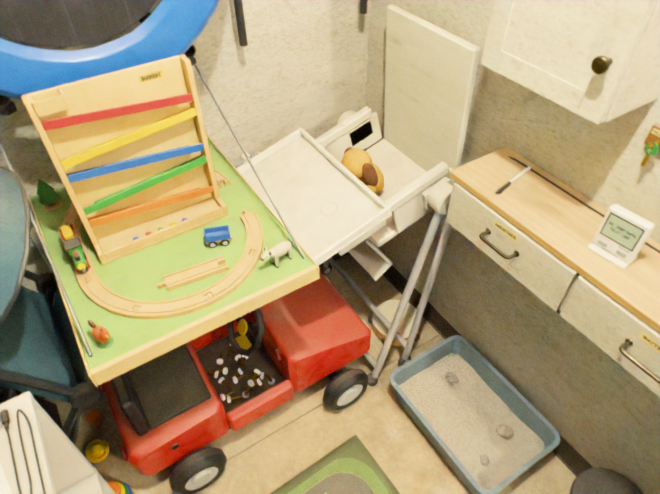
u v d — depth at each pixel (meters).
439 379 1.827
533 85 0.989
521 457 1.629
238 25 1.334
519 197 1.189
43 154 1.330
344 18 1.573
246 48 1.457
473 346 1.833
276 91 1.600
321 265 2.288
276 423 1.770
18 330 1.241
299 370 1.623
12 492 0.857
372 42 1.661
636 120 1.019
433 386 1.813
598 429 1.467
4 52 0.941
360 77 1.751
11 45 0.951
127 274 1.172
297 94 1.650
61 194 1.383
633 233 0.984
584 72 0.893
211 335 1.837
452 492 1.602
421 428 1.721
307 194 1.463
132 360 1.025
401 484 1.621
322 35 1.567
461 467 1.533
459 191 1.260
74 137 1.050
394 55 1.505
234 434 1.745
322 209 1.415
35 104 0.941
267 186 1.523
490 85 1.305
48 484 0.864
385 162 1.694
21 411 0.955
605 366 1.348
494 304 1.652
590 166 1.149
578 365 1.433
